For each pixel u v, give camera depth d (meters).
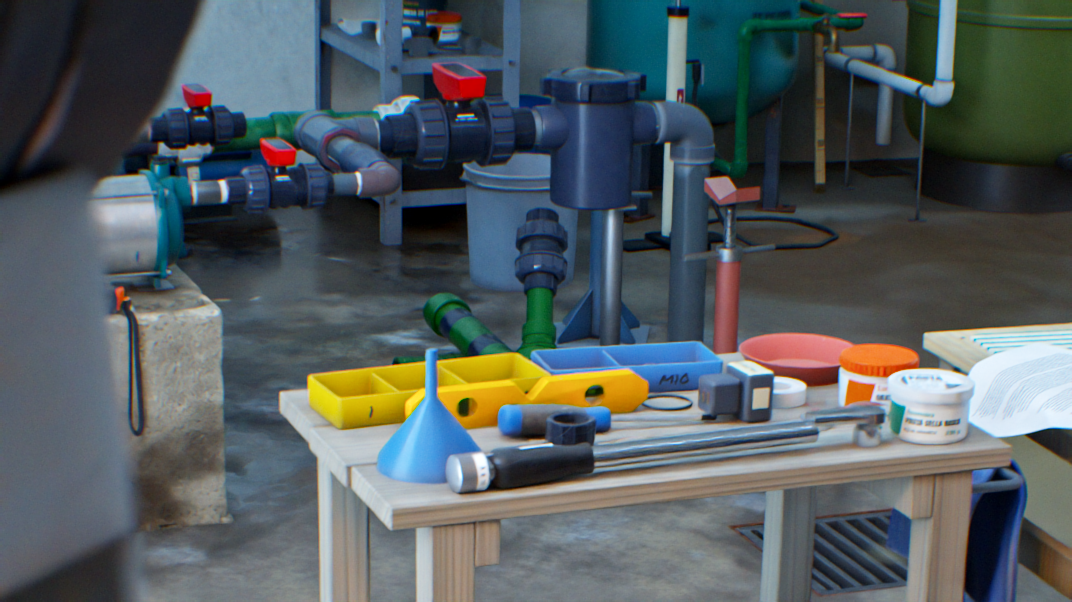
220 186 3.693
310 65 5.652
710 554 3.644
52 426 0.282
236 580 3.512
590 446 2.254
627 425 2.410
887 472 2.343
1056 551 2.564
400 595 3.473
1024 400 2.531
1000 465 2.383
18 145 0.269
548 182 4.887
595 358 2.554
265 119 5.019
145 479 3.665
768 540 2.728
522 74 5.833
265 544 3.645
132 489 3.662
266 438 4.094
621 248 4.315
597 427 2.378
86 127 0.279
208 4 5.518
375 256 5.217
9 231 0.271
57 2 0.258
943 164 5.794
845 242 5.416
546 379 2.405
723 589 3.518
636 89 4.144
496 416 2.393
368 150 3.872
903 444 2.375
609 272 4.323
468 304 4.878
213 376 3.640
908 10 5.793
